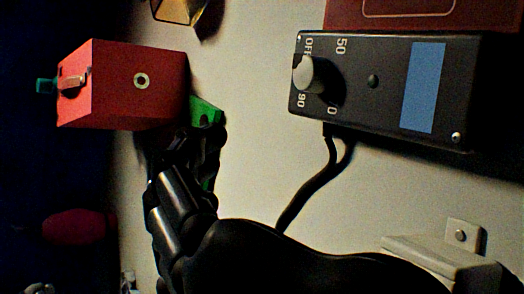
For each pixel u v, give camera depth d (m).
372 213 0.394
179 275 0.227
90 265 2.001
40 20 1.781
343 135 0.423
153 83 0.634
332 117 0.388
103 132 1.945
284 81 0.490
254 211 0.522
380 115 0.349
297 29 0.477
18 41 1.758
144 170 0.753
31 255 1.887
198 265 0.212
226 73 0.577
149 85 0.631
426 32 0.324
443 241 0.337
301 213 0.462
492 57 0.294
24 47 1.770
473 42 0.296
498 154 0.315
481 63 0.293
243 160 0.542
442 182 0.346
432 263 0.300
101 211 0.896
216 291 0.208
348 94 0.375
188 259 0.218
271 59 0.508
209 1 0.615
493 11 0.316
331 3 0.433
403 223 0.370
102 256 0.881
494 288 0.306
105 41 0.608
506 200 0.310
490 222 0.318
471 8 0.328
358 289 0.181
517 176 0.306
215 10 0.602
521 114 0.305
